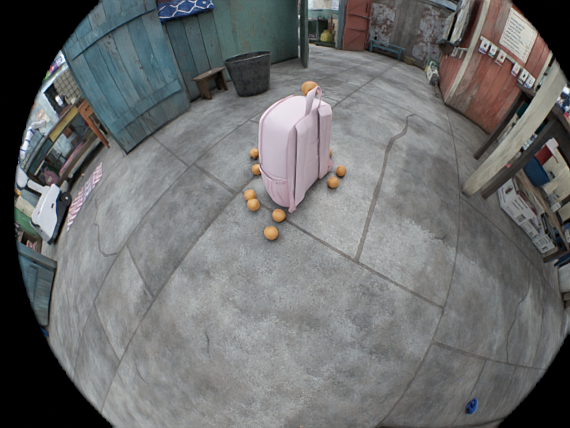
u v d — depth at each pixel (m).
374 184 0.729
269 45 1.573
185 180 0.742
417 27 2.048
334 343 0.417
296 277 0.530
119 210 0.644
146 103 0.794
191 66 1.025
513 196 0.557
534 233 0.480
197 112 1.140
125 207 0.655
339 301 0.489
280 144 0.409
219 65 1.271
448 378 0.270
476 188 0.628
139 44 0.412
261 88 1.188
